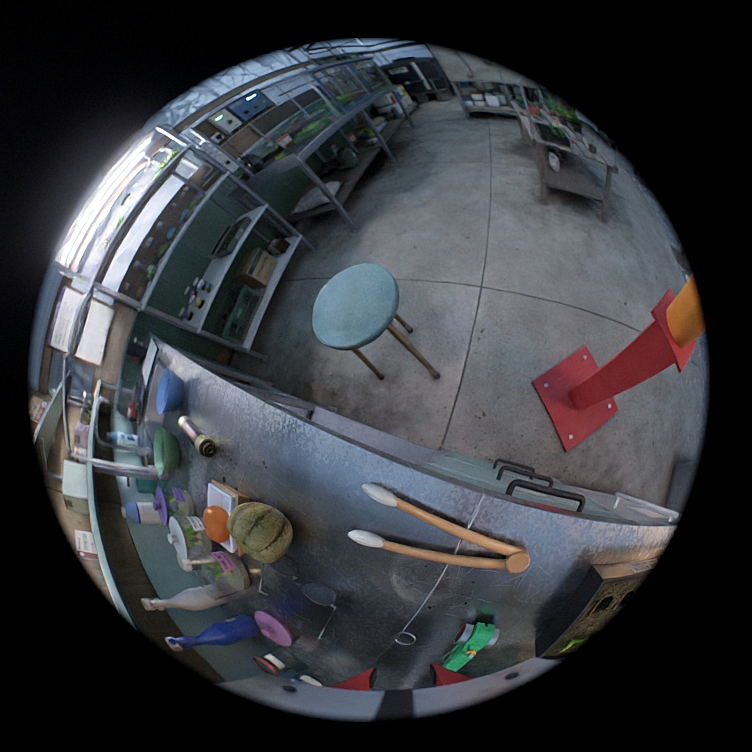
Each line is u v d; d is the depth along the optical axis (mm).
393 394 1244
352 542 268
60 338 497
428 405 1150
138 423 858
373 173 1864
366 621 223
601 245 811
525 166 1136
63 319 493
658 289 549
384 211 1619
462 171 1394
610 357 756
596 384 566
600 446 711
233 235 1297
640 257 627
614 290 764
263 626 274
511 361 1012
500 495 223
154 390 848
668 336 163
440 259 1302
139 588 222
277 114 1209
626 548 98
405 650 181
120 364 1057
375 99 1131
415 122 1974
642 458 544
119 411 1068
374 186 1780
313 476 316
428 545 228
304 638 245
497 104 1102
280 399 1007
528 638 115
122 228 584
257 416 394
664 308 168
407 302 1333
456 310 1192
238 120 730
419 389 1189
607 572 91
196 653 140
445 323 1204
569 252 930
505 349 1037
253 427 393
